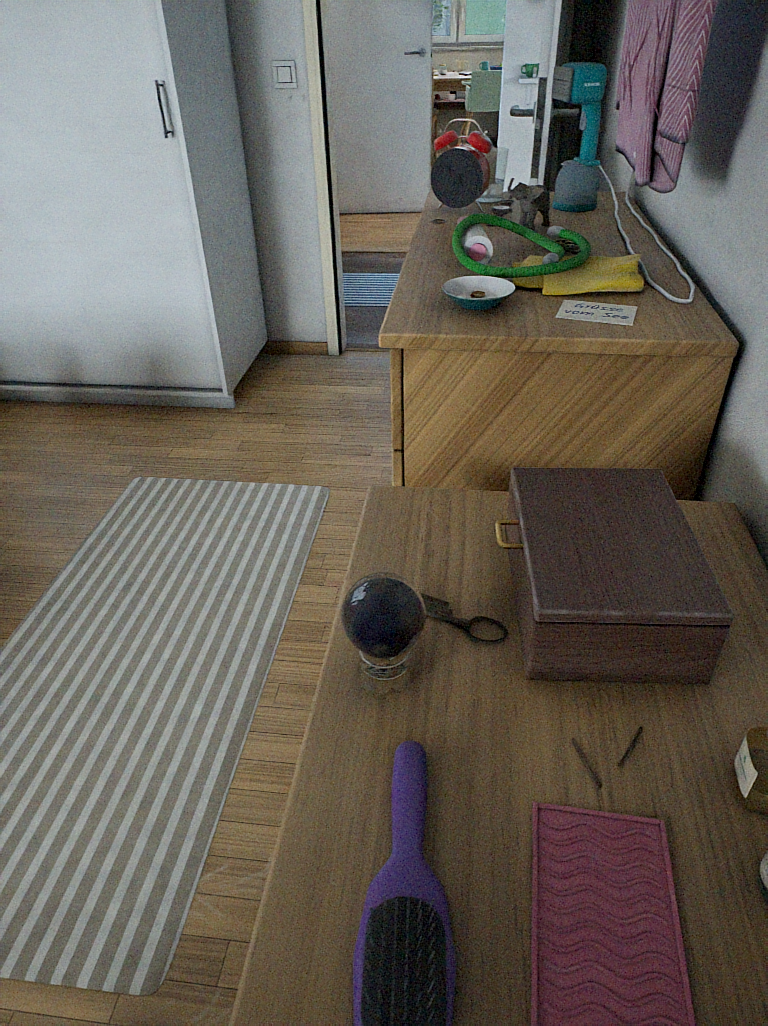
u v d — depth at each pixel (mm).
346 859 524
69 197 2379
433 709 635
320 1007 446
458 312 1014
